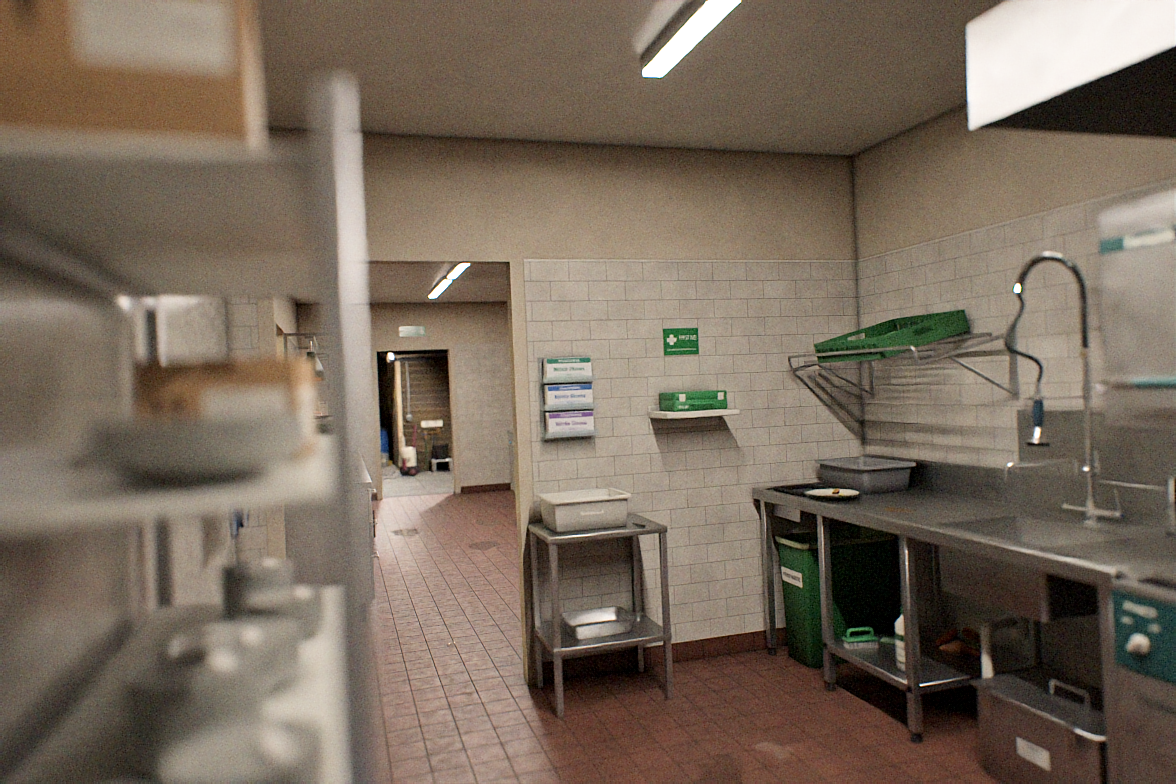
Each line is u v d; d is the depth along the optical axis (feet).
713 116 12.411
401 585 20.262
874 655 11.777
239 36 2.828
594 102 11.563
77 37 2.657
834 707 11.804
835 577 13.469
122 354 5.984
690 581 14.013
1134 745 7.410
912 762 10.082
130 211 3.414
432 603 18.430
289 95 10.827
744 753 10.483
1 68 2.588
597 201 13.582
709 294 14.167
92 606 5.033
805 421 14.711
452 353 37.355
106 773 3.504
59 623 4.448
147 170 2.819
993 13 7.752
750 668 13.495
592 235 13.551
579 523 12.258
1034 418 9.924
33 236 3.746
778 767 10.078
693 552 14.035
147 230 3.804
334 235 2.676
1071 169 10.685
